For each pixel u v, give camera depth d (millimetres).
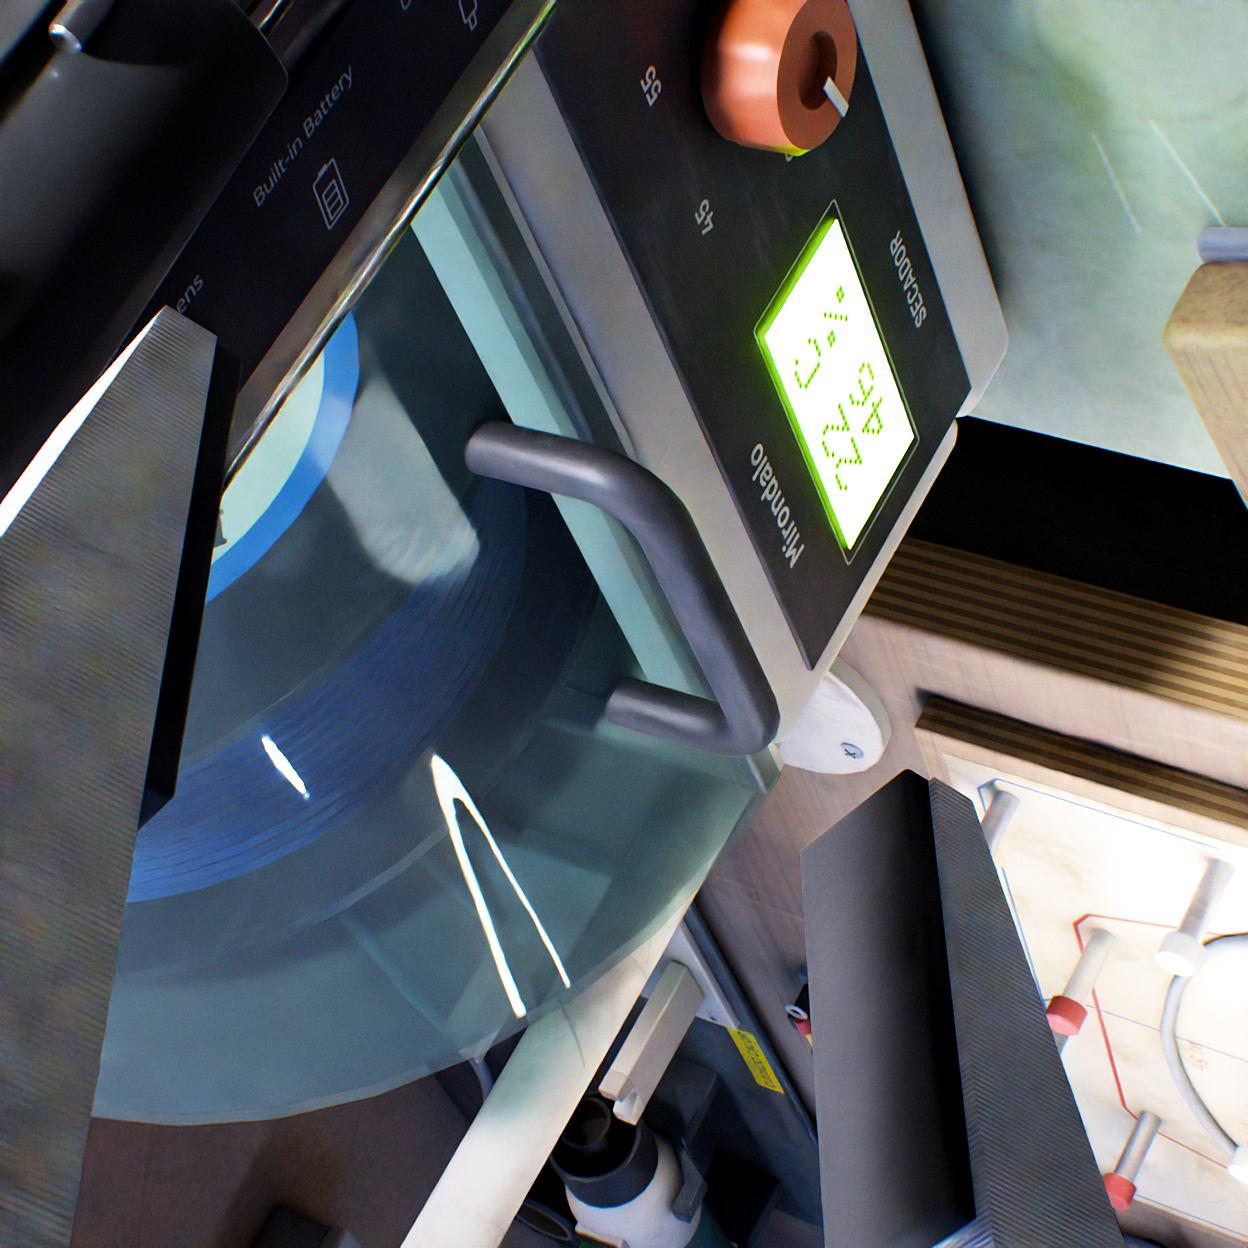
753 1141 1175
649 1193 1090
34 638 125
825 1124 159
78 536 131
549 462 486
